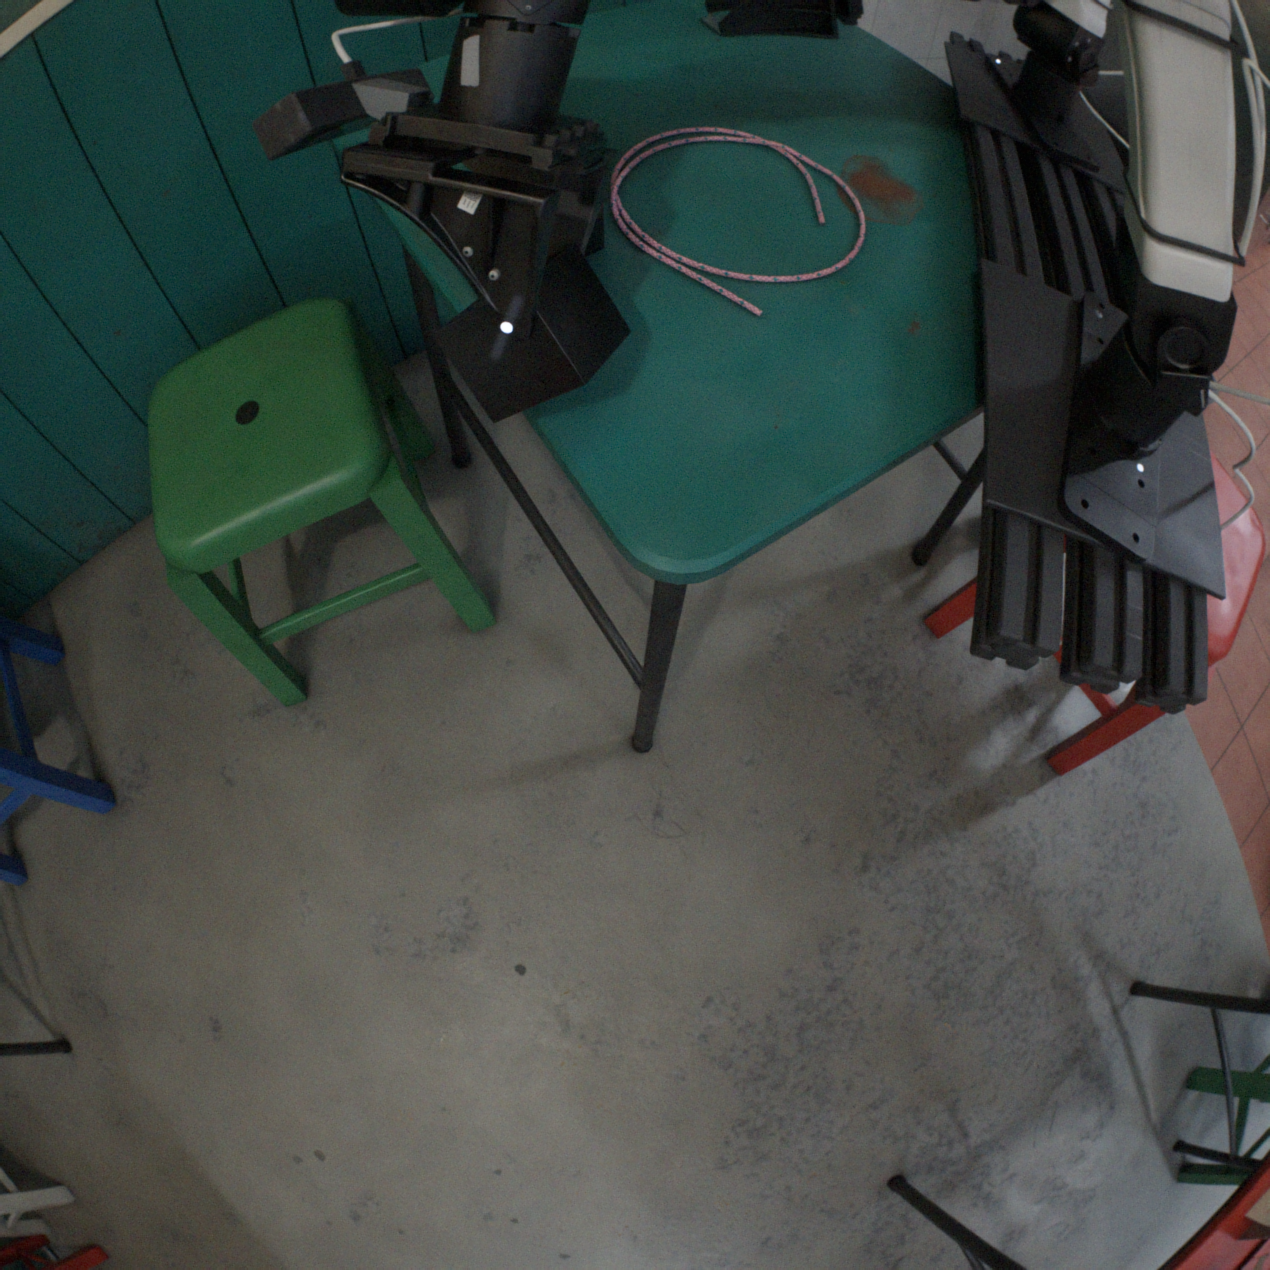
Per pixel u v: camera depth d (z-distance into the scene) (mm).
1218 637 670
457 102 273
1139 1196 751
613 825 1060
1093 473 364
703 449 428
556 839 1054
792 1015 966
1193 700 344
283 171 806
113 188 641
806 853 1044
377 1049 944
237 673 1127
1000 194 464
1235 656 1127
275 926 1001
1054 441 381
